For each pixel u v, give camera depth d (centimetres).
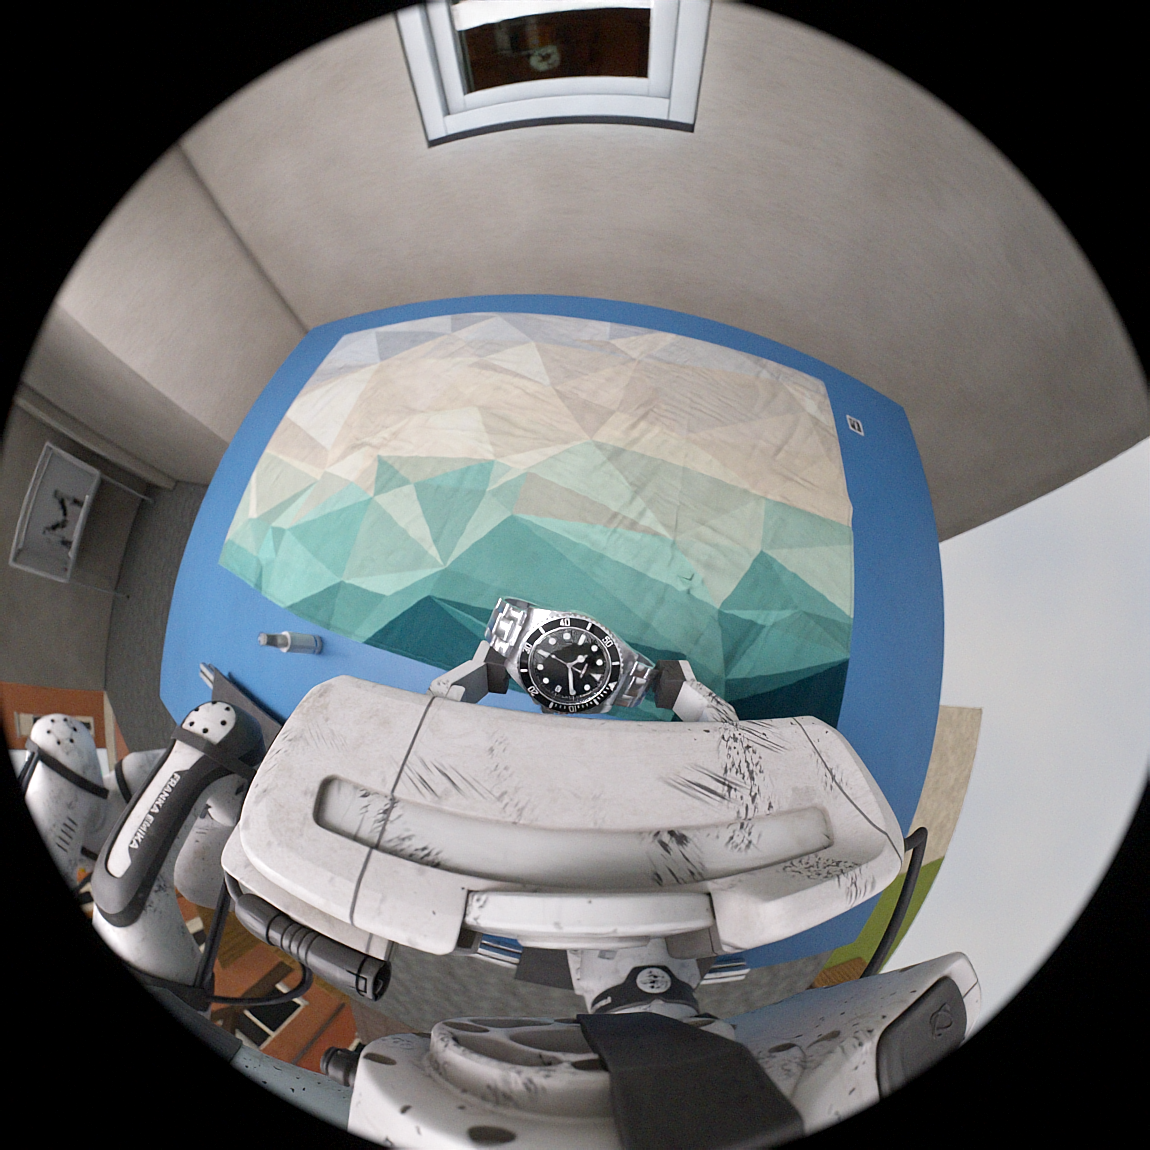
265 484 46.6
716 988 67.1
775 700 36.2
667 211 39.1
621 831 6.3
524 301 56.0
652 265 54.7
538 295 56.5
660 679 13.7
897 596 38.8
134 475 129.7
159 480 127.0
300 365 56.7
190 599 41.1
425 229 46.5
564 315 53.9
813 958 65.6
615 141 24.0
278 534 43.5
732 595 39.5
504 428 46.2
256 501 45.7
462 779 6.8
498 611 13.0
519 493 43.4
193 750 11.4
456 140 22.6
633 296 65.5
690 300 62.1
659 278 58.0
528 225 47.5
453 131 20.0
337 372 53.5
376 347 54.6
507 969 75.5
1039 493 40.5
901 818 29.1
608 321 53.1
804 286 45.2
